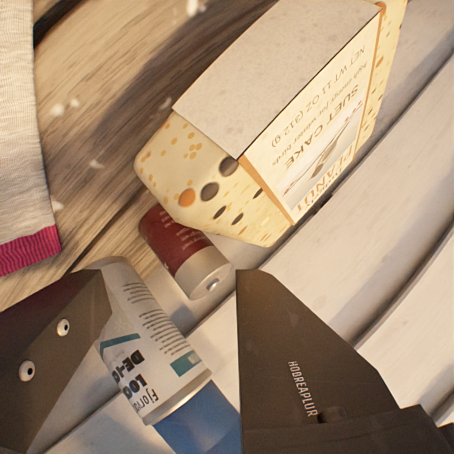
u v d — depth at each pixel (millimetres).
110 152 103
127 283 148
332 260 201
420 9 246
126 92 88
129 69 82
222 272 143
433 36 233
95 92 79
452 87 208
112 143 101
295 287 202
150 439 193
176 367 121
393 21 60
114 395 221
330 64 55
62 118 77
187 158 65
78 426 210
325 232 207
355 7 54
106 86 81
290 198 114
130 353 120
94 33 64
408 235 191
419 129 207
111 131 96
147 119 105
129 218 145
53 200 97
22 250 97
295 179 99
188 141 66
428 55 230
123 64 79
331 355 56
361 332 186
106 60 73
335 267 199
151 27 75
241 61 64
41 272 118
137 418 200
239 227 94
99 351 127
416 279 174
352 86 74
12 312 69
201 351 205
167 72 94
